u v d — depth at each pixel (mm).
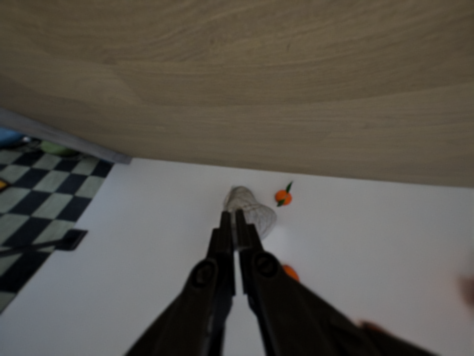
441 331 261
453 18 98
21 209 1638
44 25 140
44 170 1822
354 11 93
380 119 164
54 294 379
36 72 197
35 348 347
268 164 349
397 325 265
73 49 151
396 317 267
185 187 430
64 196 1630
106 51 142
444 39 106
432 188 327
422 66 118
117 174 497
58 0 121
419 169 268
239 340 282
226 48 115
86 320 345
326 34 101
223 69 130
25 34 154
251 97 155
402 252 294
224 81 141
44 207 1609
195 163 452
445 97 140
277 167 360
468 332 259
